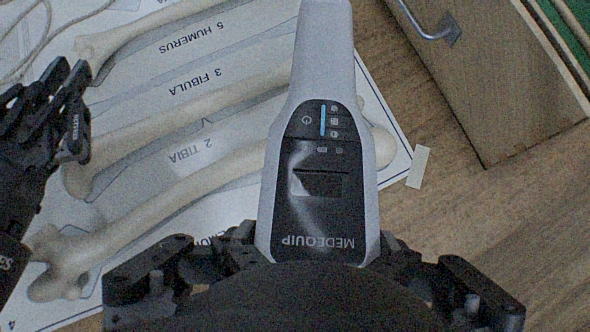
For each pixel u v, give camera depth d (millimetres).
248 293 67
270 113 468
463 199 437
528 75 316
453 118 476
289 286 68
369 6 534
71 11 512
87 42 462
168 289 119
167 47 495
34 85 309
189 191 400
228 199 426
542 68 296
